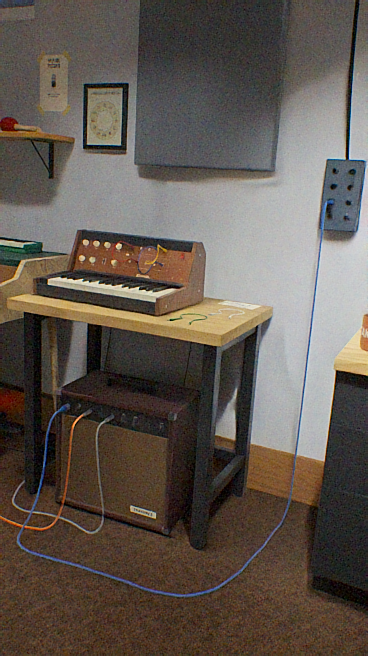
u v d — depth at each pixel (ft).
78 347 8.550
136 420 6.418
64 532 6.517
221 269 7.357
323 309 6.902
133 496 6.643
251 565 6.145
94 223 8.028
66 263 7.969
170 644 5.021
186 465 6.775
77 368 8.631
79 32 7.573
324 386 7.076
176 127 7.073
